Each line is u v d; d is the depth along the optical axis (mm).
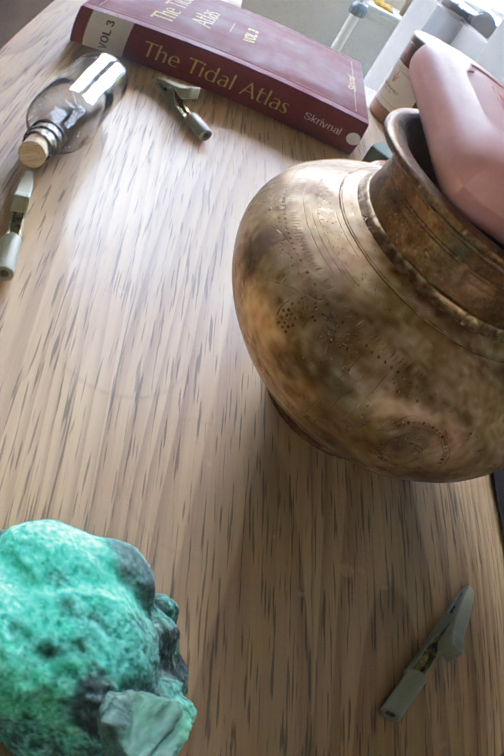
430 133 174
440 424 176
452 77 177
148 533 201
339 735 177
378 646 205
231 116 407
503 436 184
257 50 428
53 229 270
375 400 176
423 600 226
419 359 176
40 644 97
